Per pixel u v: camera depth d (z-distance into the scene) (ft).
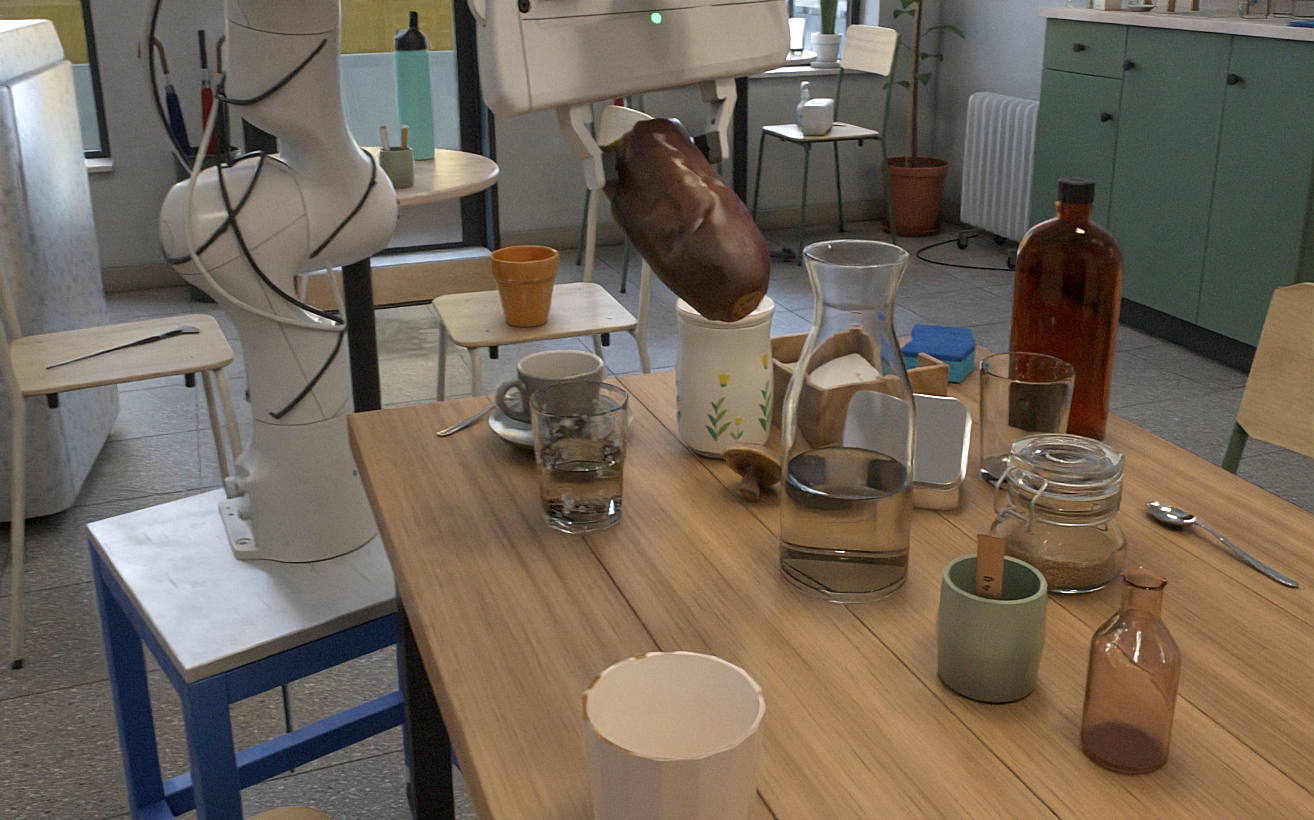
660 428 3.797
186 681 3.828
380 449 3.651
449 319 8.450
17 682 7.209
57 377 7.370
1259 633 2.668
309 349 4.297
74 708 6.962
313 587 4.283
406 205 7.269
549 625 2.713
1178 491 3.349
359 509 4.576
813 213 18.424
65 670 7.325
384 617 4.220
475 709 2.419
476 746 2.309
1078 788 2.187
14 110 8.416
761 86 17.605
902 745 2.305
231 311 4.211
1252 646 2.619
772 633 2.678
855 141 18.402
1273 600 2.800
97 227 14.934
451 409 3.958
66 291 9.409
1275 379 4.444
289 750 5.416
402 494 3.355
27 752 6.588
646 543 3.078
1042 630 2.414
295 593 4.245
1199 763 2.251
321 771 6.425
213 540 4.622
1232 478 3.428
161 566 4.432
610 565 2.971
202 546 4.576
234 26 3.893
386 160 7.377
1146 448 3.630
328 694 7.079
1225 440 10.562
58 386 7.230
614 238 17.371
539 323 8.289
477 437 3.735
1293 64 11.028
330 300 14.637
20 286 8.525
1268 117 11.348
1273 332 4.452
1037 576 2.458
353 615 4.133
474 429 3.796
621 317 8.475
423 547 3.063
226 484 4.614
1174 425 10.890
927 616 2.741
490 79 2.313
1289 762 2.252
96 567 4.735
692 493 3.352
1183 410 11.232
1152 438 3.702
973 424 3.815
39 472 8.885
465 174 7.883
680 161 2.407
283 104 3.964
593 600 2.814
